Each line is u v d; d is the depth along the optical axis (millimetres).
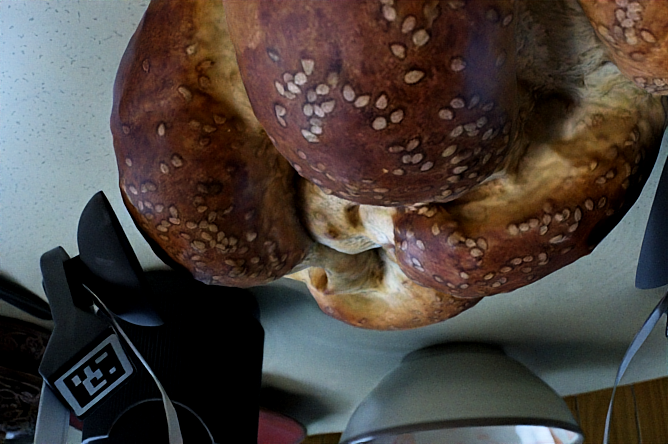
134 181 159
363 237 185
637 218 284
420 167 125
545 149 151
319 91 114
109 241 164
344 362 440
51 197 267
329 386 487
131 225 287
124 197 167
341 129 119
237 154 155
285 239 175
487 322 383
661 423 951
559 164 148
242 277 174
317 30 109
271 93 123
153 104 151
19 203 271
